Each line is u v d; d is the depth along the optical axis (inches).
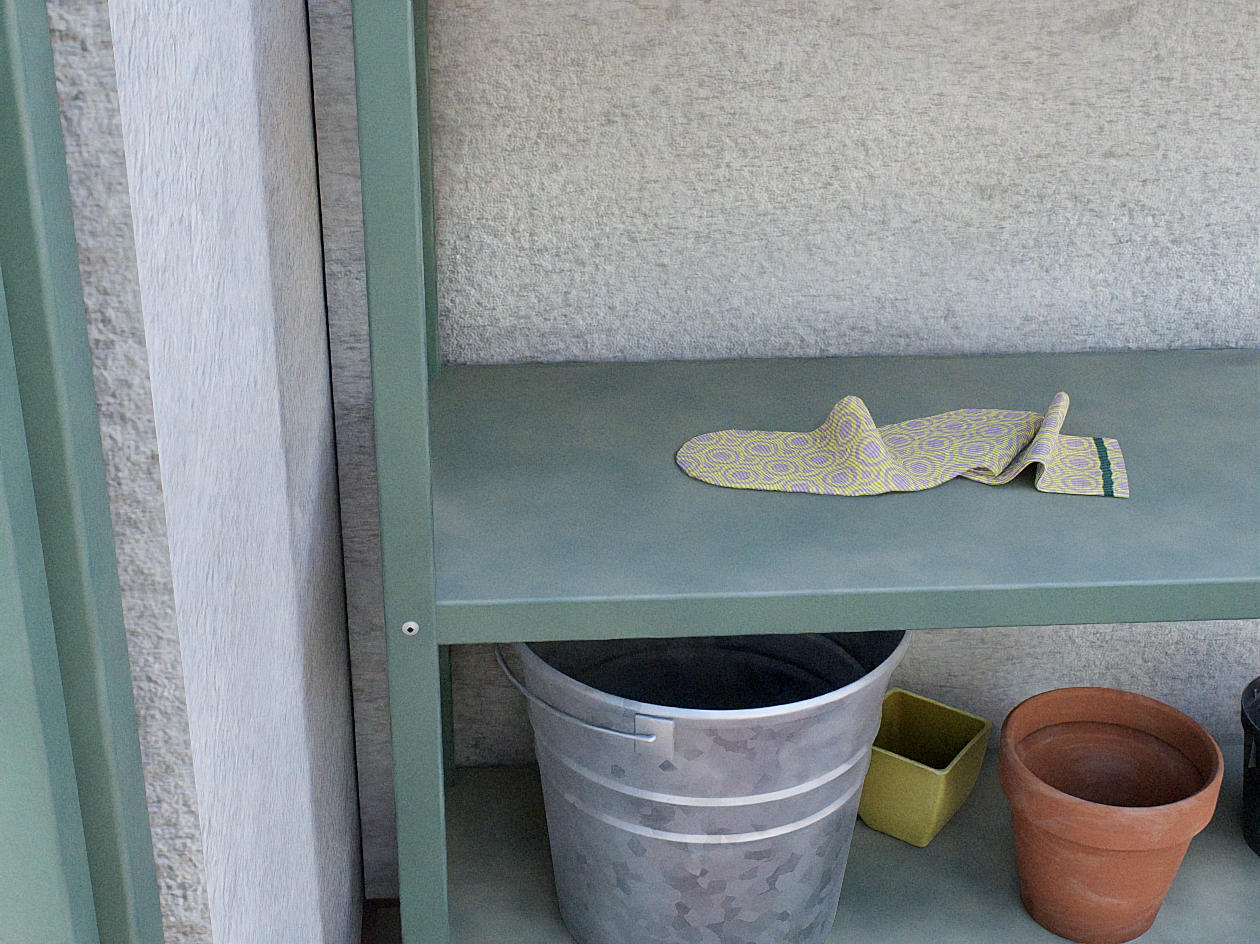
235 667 33.95
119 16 24.42
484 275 55.19
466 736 62.41
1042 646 62.52
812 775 50.06
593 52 52.47
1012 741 55.56
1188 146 55.03
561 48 52.35
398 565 43.69
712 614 45.02
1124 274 56.70
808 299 56.30
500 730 62.40
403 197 39.73
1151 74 53.97
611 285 55.63
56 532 24.96
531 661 49.69
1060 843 53.40
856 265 55.92
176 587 27.75
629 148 53.79
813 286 56.12
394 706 45.42
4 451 22.81
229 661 33.19
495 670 61.34
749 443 51.41
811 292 56.20
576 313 55.94
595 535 47.18
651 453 51.13
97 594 25.67
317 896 48.40
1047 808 52.81
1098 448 51.39
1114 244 56.24
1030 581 45.48
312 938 46.82
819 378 55.46
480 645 60.87
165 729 28.58
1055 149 54.76
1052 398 54.45
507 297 55.55
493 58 52.34
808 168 54.46
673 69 52.86
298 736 44.66
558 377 55.31
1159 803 56.51
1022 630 62.18
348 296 55.16
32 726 24.30
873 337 57.02
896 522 47.94
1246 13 53.37
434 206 53.11
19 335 23.69
